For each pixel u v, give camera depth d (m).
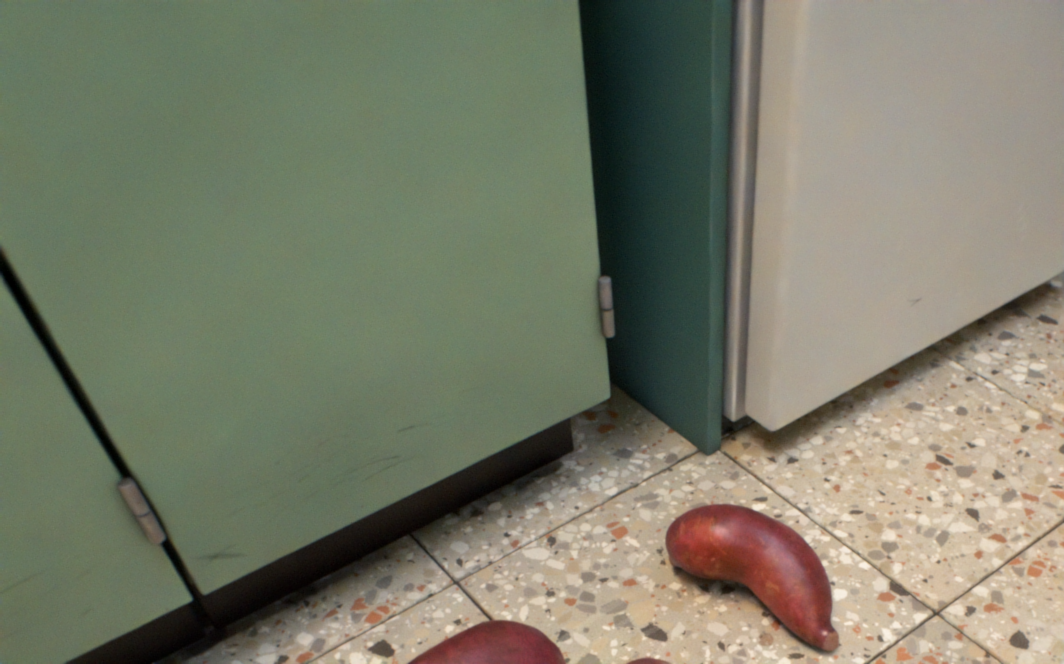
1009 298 1.061
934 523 0.917
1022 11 0.792
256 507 0.698
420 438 0.757
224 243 0.576
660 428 1.004
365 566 0.878
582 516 0.921
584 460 0.971
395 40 0.570
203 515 0.675
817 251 0.806
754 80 0.723
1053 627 0.837
